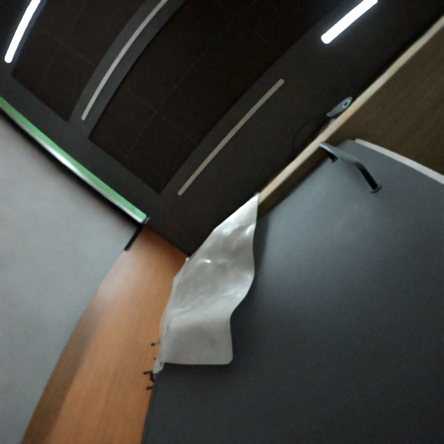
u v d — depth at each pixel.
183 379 0.288
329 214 0.272
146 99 1.993
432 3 1.168
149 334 1.742
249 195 2.462
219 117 2.088
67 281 1.256
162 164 2.334
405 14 1.328
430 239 0.142
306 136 2.124
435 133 0.332
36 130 1.660
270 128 2.103
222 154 2.248
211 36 1.692
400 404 0.091
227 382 0.223
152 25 1.597
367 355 0.133
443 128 0.324
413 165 0.217
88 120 2.049
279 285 0.268
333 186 0.300
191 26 1.638
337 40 1.617
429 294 0.121
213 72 1.870
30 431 0.649
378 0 1.312
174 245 2.813
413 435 0.071
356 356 0.139
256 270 0.330
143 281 2.095
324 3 1.447
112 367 1.325
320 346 0.171
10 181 1.292
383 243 0.181
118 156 2.286
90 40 1.634
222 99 2.000
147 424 0.269
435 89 0.288
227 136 2.147
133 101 1.999
